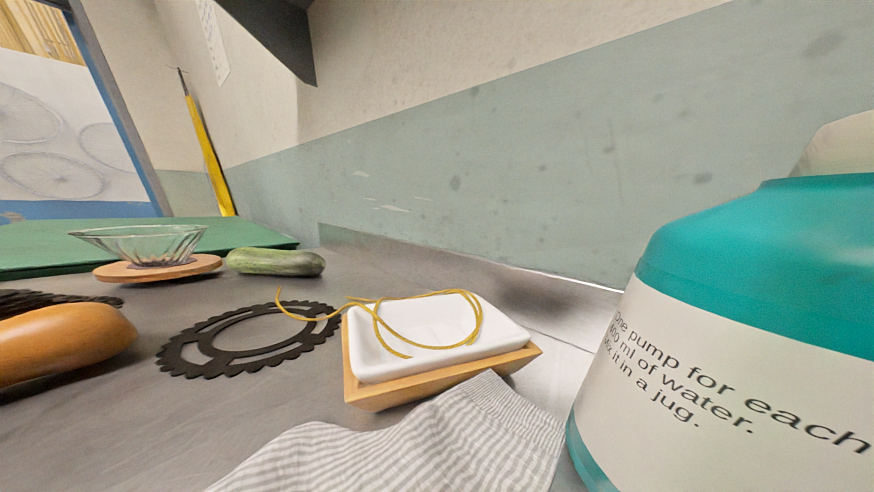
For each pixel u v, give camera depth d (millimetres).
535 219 223
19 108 1966
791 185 61
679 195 156
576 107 179
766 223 56
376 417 141
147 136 1337
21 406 139
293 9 354
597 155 178
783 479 55
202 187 1554
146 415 137
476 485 104
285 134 566
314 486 101
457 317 219
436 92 256
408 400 145
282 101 525
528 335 160
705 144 142
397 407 148
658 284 75
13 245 436
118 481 106
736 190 139
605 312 193
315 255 359
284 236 627
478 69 220
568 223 205
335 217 512
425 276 337
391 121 314
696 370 64
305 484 102
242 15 323
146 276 297
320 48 374
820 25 109
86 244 464
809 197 56
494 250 264
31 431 125
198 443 123
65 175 2212
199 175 1526
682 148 149
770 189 66
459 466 111
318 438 121
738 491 62
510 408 145
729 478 62
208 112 1096
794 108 120
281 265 342
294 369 176
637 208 172
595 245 196
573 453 114
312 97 434
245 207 1150
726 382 59
